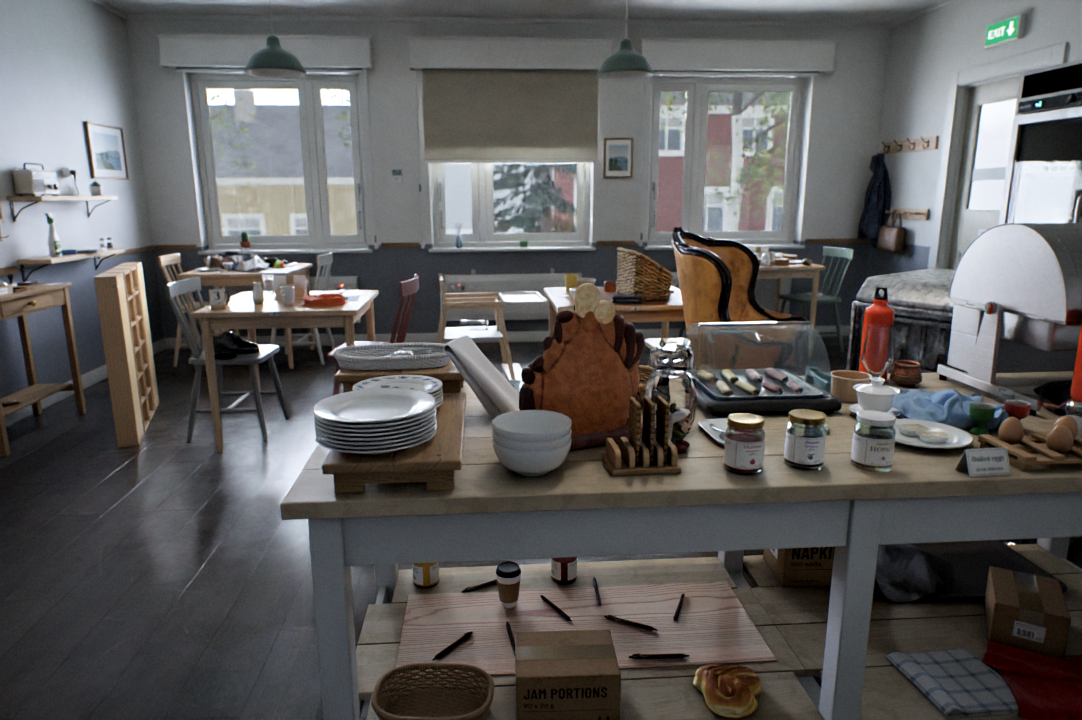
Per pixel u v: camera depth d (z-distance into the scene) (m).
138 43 5.863
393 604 1.935
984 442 1.478
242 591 2.461
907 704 1.547
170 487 3.347
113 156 5.558
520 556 1.357
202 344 4.036
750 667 1.670
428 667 1.593
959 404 1.670
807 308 6.770
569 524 1.349
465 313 6.449
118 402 3.845
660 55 6.067
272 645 2.164
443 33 6.011
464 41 5.933
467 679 1.587
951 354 2.028
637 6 5.643
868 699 1.562
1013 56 4.818
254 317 3.650
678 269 3.215
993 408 1.562
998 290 1.850
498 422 1.403
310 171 6.327
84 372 5.109
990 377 1.854
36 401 4.073
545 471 1.343
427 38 5.898
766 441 1.550
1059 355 1.951
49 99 4.762
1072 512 1.421
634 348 1.539
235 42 5.811
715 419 1.664
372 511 1.266
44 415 4.464
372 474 1.286
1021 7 4.756
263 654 2.122
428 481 1.297
